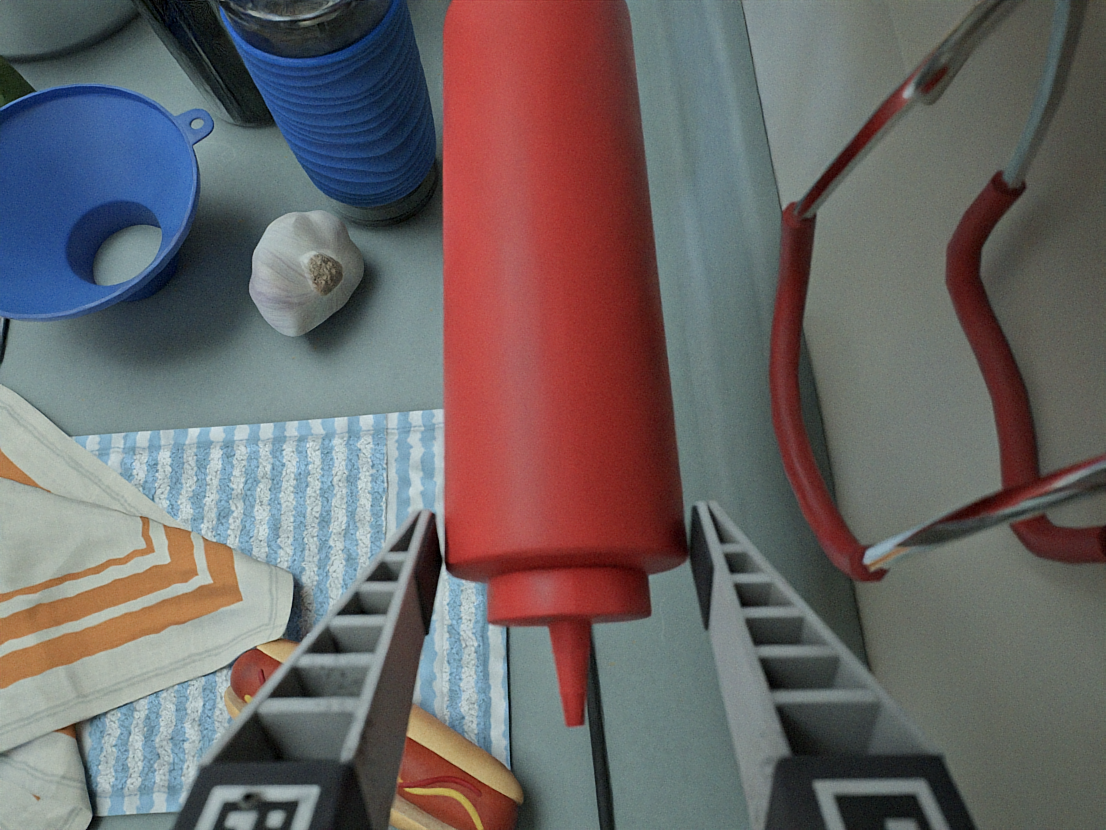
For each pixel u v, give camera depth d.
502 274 0.160
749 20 0.367
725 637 0.129
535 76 0.174
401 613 0.129
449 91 0.192
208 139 0.459
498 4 0.184
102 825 0.344
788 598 0.127
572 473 0.142
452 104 0.188
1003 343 0.179
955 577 0.215
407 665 0.132
